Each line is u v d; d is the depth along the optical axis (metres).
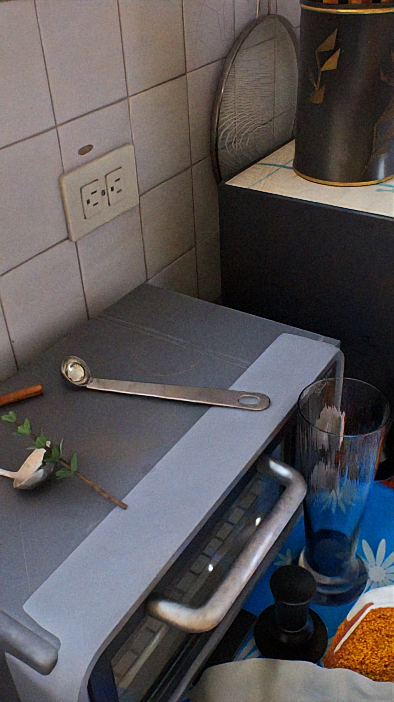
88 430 0.544
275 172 0.741
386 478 0.742
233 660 0.565
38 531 0.461
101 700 0.420
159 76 0.745
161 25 0.724
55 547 0.450
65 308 0.722
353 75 0.635
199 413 0.554
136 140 0.742
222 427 0.534
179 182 0.835
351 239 0.669
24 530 0.463
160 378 0.596
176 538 0.448
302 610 0.552
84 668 0.386
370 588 0.640
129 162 0.733
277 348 0.621
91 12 0.635
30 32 0.582
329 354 0.611
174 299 0.707
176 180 0.828
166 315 0.682
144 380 0.595
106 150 0.706
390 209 0.645
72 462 0.467
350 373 0.755
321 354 0.608
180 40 0.758
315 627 0.601
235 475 0.496
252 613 0.625
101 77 0.669
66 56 0.624
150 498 0.477
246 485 0.527
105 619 0.401
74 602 0.411
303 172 0.717
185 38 0.765
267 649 0.586
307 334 0.641
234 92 0.883
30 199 0.636
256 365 0.602
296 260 0.720
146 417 0.553
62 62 0.622
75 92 0.646
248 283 0.774
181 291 0.913
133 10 0.681
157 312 0.687
